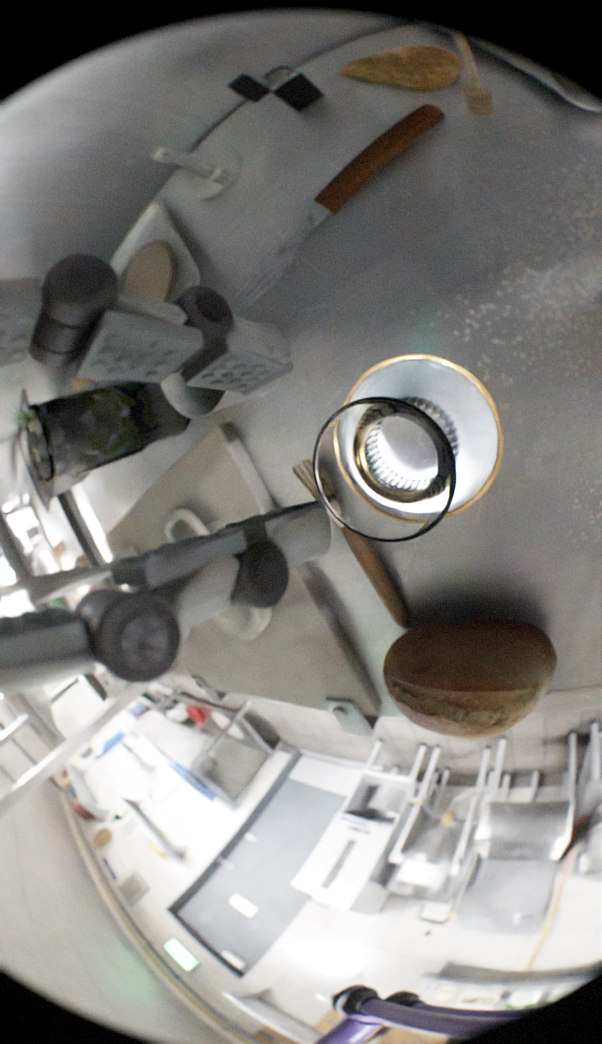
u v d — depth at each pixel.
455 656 0.184
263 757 2.714
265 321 0.206
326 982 0.453
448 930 0.612
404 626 0.253
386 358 0.179
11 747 2.491
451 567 0.221
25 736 3.440
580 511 0.152
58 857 1.241
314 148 0.110
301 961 0.643
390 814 1.509
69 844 1.651
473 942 0.460
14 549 0.469
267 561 0.056
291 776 2.445
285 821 1.959
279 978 0.512
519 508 0.176
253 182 0.144
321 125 0.093
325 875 1.026
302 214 0.148
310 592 0.287
